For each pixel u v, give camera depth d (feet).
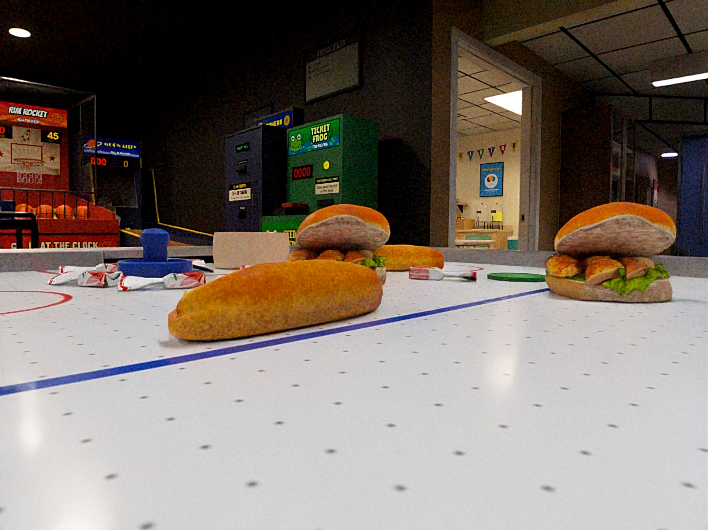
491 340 0.847
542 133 11.824
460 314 1.121
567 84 12.887
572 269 1.406
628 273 1.321
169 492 0.337
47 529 0.286
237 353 0.741
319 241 1.783
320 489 0.347
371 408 0.514
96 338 0.823
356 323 1.000
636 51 10.924
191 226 16.327
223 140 14.358
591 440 0.429
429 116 8.488
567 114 12.462
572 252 1.554
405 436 0.442
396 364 0.689
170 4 12.057
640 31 9.808
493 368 0.669
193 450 0.406
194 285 1.571
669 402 0.524
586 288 1.355
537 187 11.647
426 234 8.651
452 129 8.857
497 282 1.872
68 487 0.337
